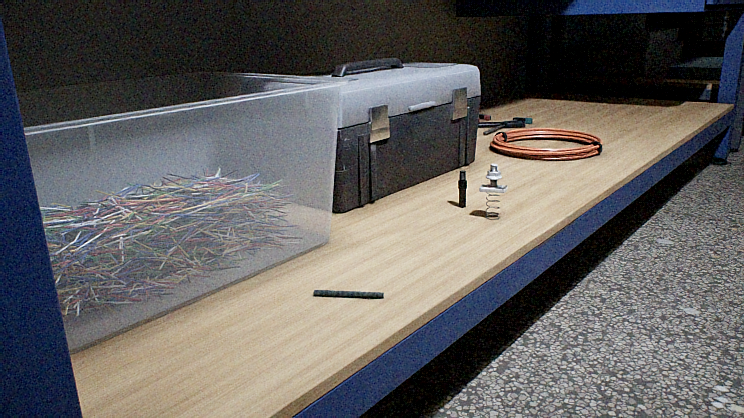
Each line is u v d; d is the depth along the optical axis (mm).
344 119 824
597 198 916
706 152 1930
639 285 1025
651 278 1050
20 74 897
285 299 609
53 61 930
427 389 760
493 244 736
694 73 2027
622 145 1240
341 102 816
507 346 851
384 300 600
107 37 989
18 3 879
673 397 730
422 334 580
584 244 1210
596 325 900
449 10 1745
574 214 850
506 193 939
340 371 488
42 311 293
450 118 1036
